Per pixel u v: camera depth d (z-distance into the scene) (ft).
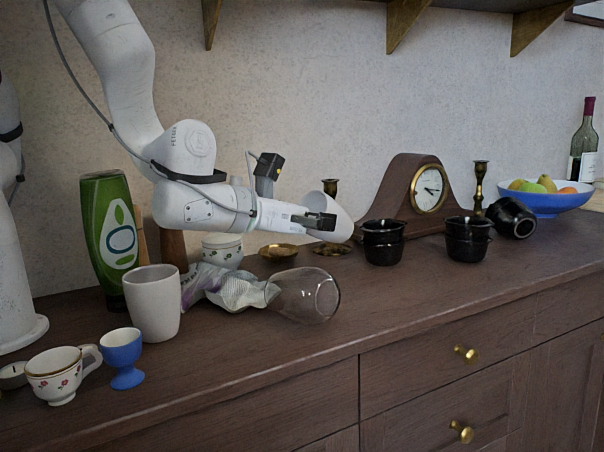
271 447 1.911
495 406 2.712
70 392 1.597
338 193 3.558
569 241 3.200
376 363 2.102
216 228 1.991
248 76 2.999
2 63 2.354
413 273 2.725
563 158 4.867
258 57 3.003
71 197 2.652
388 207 3.343
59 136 2.552
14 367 1.763
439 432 2.500
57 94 2.503
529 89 4.359
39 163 2.535
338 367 1.993
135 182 2.805
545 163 4.736
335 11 3.196
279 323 2.157
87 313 2.375
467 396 2.508
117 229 2.266
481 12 3.849
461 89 3.936
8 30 2.336
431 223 3.457
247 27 2.924
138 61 1.817
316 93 3.269
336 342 1.954
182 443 1.698
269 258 2.968
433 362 2.300
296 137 3.271
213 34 2.680
